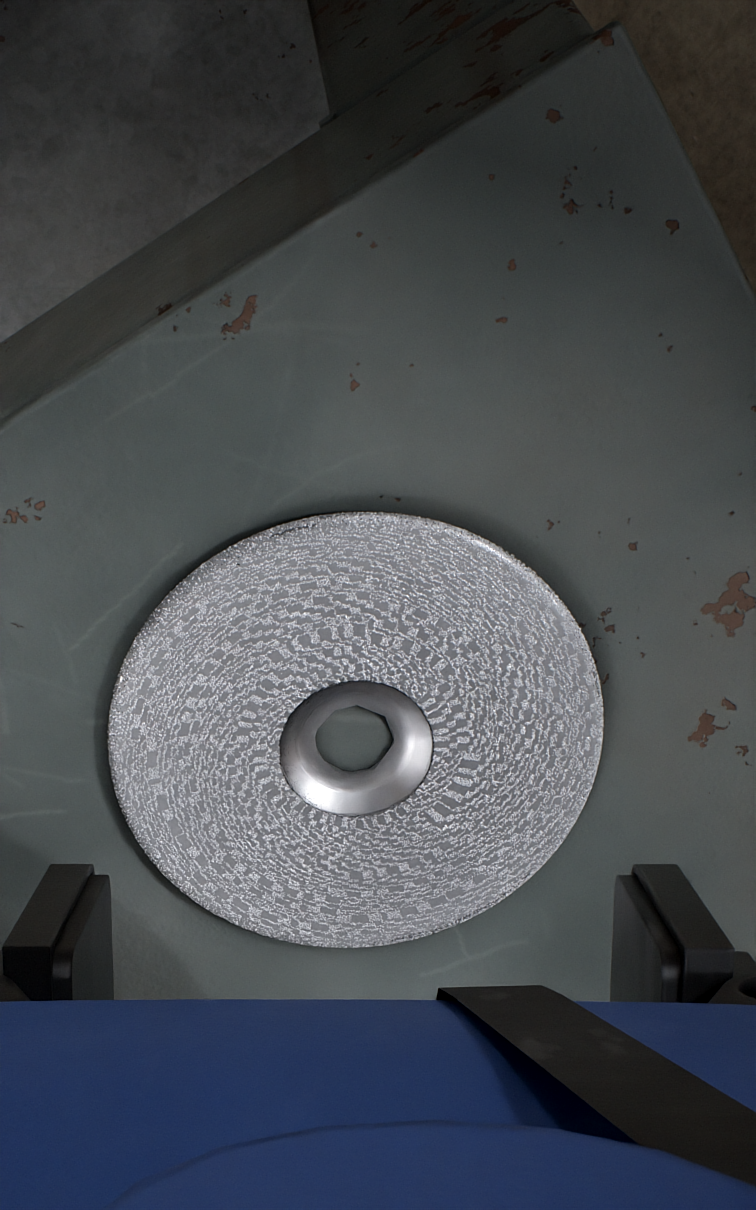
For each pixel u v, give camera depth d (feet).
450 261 1.144
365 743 1.334
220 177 3.235
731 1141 0.363
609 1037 0.480
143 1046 0.507
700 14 3.662
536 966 1.445
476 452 1.213
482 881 1.383
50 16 3.088
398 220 1.130
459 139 1.103
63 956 0.689
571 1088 0.417
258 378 1.185
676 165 1.112
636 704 1.317
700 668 1.301
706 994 0.671
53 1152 0.429
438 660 1.281
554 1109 0.447
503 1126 0.185
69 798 1.359
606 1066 0.441
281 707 1.300
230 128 3.190
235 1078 0.473
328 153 1.212
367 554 1.236
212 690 1.293
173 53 3.121
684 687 1.310
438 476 1.222
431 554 1.237
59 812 1.365
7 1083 0.482
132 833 1.376
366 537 1.230
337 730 1.328
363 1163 0.177
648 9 3.657
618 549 1.251
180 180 3.238
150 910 1.414
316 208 1.148
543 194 1.121
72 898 0.742
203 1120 0.443
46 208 3.264
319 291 1.154
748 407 1.196
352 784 1.347
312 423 1.201
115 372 1.182
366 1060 0.485
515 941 1.432
